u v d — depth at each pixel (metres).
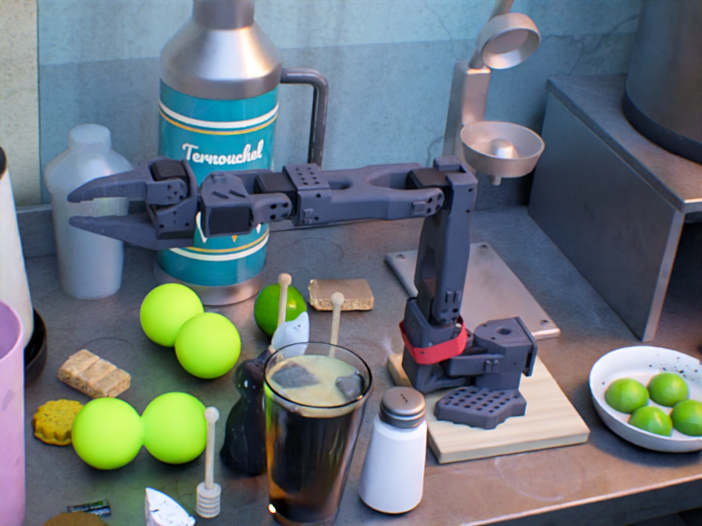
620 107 1.481
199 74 1.255
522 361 1.243
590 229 1.481
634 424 1.256
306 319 1.197
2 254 1.178
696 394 1.325
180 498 1.135
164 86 1.291
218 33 1.258
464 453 1.208
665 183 1.332
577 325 1.422
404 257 1.486
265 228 1.388
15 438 1.022
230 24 1.257
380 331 1.379
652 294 1.375
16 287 1.210
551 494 1.184
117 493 1.133
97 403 1.137
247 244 1.368
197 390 1.266
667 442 1.224
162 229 1.045
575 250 1.519
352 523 1.129
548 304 1.452
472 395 1.245
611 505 1.195
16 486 1.049
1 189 1.161
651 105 1.400
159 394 1.255
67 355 1.293
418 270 1.202
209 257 1.359
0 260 1.178
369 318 1.398
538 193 1.588
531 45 1.308
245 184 1.094
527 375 1.253
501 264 1.496
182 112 1.282
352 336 1.367
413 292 1.432
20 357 0.996
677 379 1.308
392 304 1.424
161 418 1.139
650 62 1.390
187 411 1.144
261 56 1.276
